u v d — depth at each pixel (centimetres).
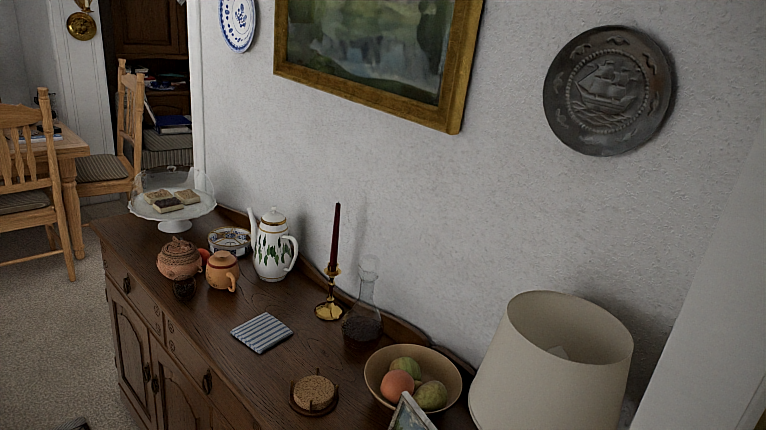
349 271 154.3
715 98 77.1
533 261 106.5
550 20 92.9
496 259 113.4
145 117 414.3
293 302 152.4
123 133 353.3
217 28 180.1
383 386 110.0
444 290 127.1
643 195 87.7
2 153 244.9
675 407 74.0
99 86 361.3
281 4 143.9
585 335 94.0
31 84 416.3
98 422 207.4
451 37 104.3
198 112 201.8
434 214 124.0
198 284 155.3
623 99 86.3
